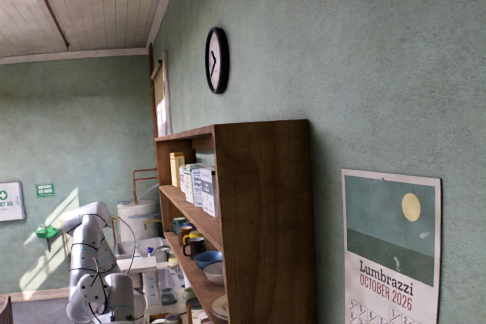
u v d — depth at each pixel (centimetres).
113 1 316.4
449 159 55.8
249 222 95.8
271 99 122.1
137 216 449.6
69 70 470.1
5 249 452.7
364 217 78.8
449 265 56.8
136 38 446.4
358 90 77.4
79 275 124.4
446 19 52.6
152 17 374.6
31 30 358.0
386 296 72.7
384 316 73.5
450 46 52.8
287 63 108.3
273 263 98.3
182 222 235.6
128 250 432.0
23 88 452.6
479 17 46.7
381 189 72.6
